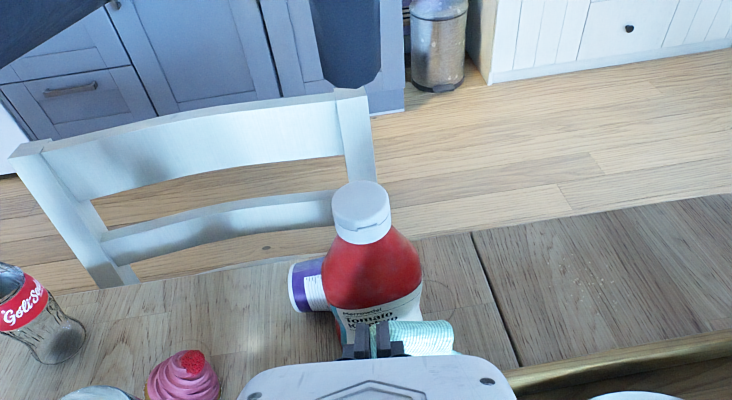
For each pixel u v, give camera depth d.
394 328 0.266
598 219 0.549
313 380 0.169
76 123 1.822
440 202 1.636
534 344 0.446
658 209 0.551
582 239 0.530
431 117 1.996
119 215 1.754
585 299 0.476
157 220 0.597
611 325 0.453
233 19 1.621
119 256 0.603
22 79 1.670
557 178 1.663
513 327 0.461
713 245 0.508
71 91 1.689
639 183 1.606
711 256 0.498
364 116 0.521
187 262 1.556
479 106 2.019
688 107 1.876
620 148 1.742
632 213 0.550
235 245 1.589
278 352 0.467
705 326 0.443
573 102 1.974
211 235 0.620
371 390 0.161
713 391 0.393
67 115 1.800
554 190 1.623
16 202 1.872
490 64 2.053
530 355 0.439
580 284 0.488
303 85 1.830
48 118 1.793
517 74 2.120
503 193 1.637
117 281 0.619
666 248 0.511
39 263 1.619
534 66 2.064
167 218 0.598
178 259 1.569
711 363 0.409
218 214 0.597
